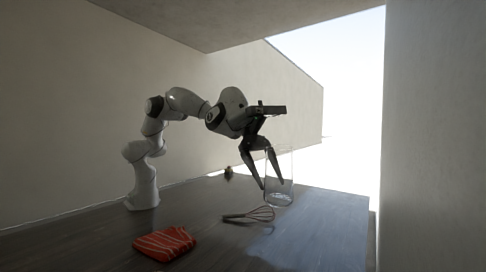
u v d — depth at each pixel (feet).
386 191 3.203
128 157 3.398
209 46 14.416
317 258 2.318
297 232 2.888
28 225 7.789
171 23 11.269
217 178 5.822
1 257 2.243
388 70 4.246
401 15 2.208
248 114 1.690
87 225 2.986
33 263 2.156
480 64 0.465
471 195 0.478
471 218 0.473
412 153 1.223
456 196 0.562
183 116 3.295
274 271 2.097
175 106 2.789
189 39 13.308
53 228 2.884
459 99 0.573
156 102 2.909
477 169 0.457
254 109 1.664
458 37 0.601
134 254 2.334
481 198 0.434
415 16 1.340
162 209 3.602
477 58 0.480
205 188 4.864
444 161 0.670
